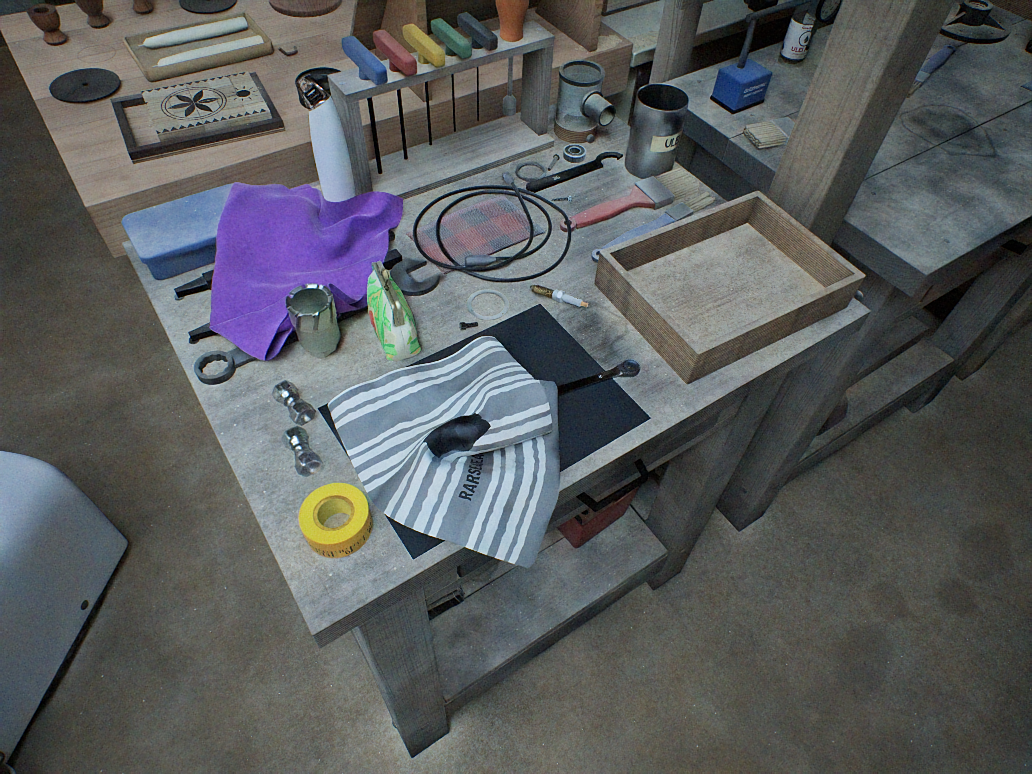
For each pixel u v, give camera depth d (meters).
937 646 1.474
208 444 1.701
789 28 1.201
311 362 0.792
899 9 0.718
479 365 0.775
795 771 1.317
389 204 0.933
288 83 1.154
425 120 1.148
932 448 1.787
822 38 1.311
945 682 1.430
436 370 0.787
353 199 0.911
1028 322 1.897
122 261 2.079
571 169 1.034
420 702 1.079
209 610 1.453
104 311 1.953
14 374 1.806
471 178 1.018
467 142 1.053
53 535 1.277
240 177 1.034
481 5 1.260
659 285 0.882
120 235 0.993
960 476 1.739
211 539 1.550
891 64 0.757
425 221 0.954
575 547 1.349
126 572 1.496
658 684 1.400
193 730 1.315
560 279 0.894
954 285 1.199
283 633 1.430
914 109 1.167
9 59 2.731
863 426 1.608
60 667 1.347
